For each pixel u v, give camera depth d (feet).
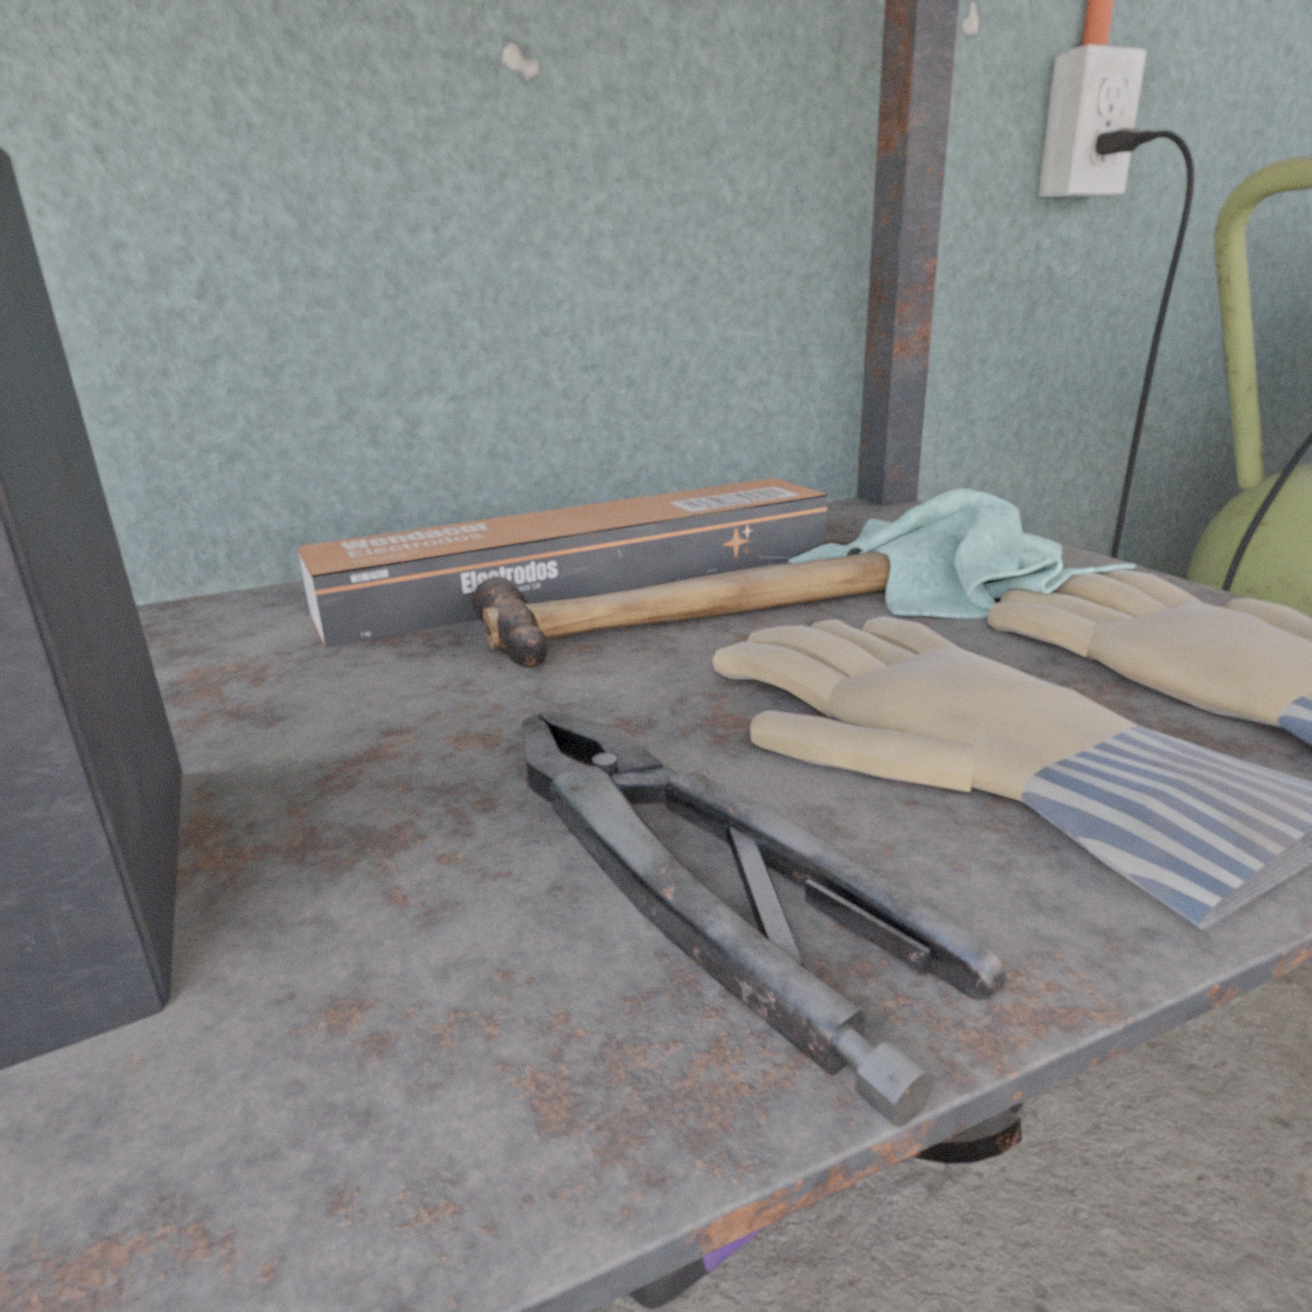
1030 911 0.953
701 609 1.740
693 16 2.177
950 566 1.869
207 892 1.033
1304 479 2.574
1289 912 0.938
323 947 0.940
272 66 1.874
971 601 1.729
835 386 2.704
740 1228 0.670
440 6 1.958
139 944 0.828
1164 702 1.394
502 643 1.617
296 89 1.904
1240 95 2.950
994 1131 1.749
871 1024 0.818
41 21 1.705
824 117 2.399
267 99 1.890
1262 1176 1.753
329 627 1.721
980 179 2.660
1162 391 3.279
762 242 2.450
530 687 1.528
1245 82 2.939
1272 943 0.896
